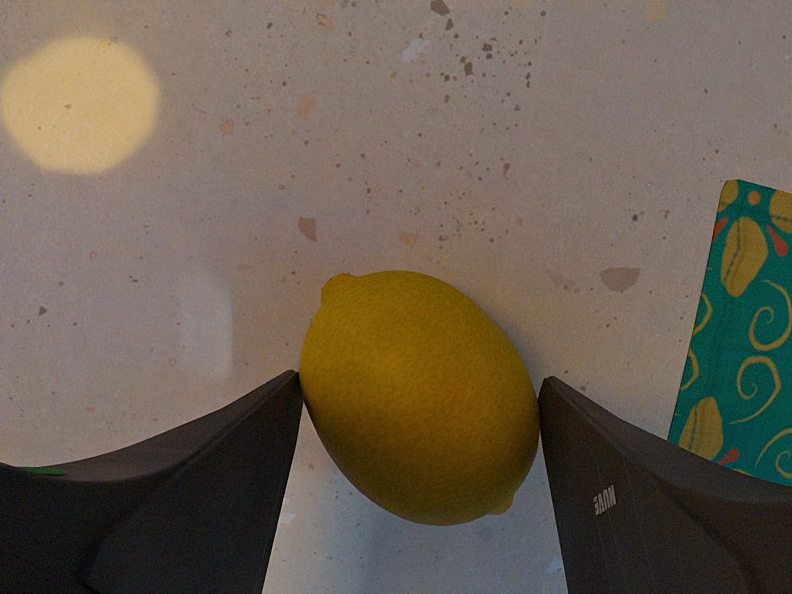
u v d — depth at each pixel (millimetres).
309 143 164
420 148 168
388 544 183
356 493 179
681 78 174
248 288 168
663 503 75
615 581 92
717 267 182
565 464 122
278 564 179
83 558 58
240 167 163
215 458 92
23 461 167
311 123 164
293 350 171
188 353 168
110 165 159
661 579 75
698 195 179
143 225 162
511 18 166
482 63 167
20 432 165
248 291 168
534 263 176
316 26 160
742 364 188
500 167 171
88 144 157
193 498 84
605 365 183
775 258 184
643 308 182
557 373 181
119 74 156
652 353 184
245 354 170
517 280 176
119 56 155
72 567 56
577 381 182
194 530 84
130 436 169
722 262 182
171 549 77
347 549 181
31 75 153
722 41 174
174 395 169
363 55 163
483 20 165
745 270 183
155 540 72
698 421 188
